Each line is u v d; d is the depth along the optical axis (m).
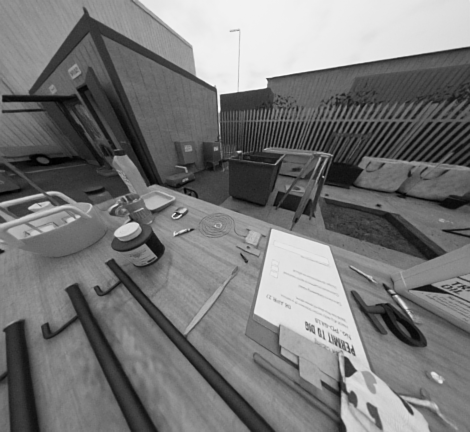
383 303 0.231
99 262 0.307
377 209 2.139
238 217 0.494
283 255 0.338
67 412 0.139
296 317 0.221
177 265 0.308
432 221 1.859
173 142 2.810
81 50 1.649
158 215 0.491
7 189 2.235
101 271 0.287
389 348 0.190
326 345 0.190
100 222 0.378
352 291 0.254
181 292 0.255
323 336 0.199
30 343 0.184
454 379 0.165
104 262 0.307
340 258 0.337
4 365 0.165
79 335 0.194
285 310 0.230
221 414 0.142
